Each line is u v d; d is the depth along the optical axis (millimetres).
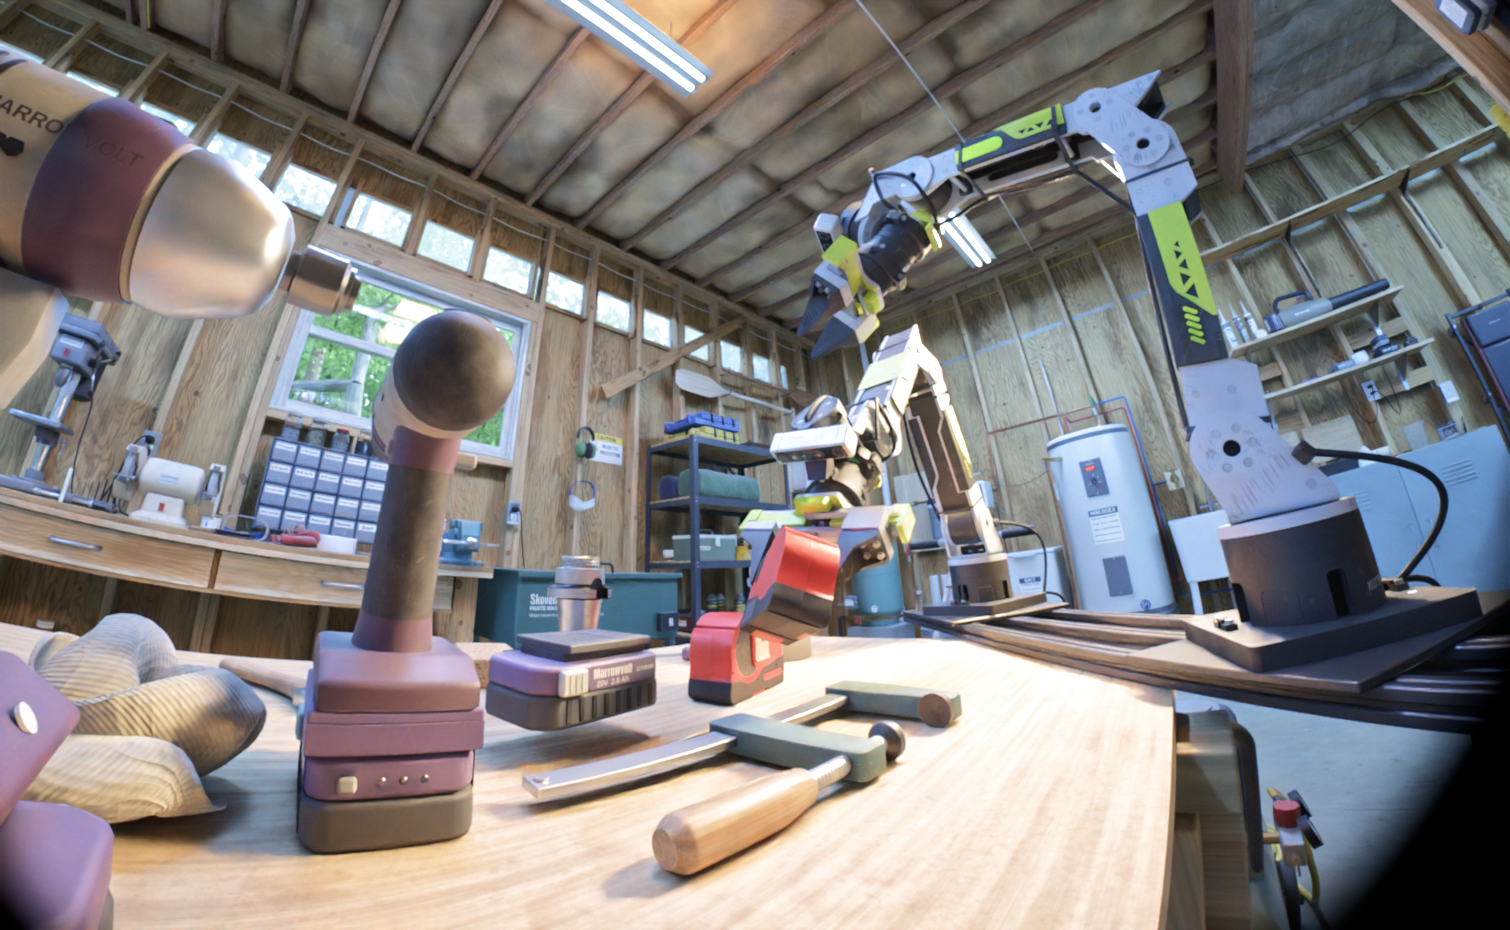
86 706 110
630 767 224
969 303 4133
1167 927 135
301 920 91
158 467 1164
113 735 111
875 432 563
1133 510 2311
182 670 165
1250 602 218
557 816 188
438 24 2099
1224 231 2699
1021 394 3560
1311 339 2144
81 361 1164
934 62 2326
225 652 1439
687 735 312
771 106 2636
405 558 211
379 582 204
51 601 1094
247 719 156
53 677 112
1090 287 3373
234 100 2173
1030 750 218
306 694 181
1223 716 210
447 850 148
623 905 125
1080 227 3420
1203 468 265
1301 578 191
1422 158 1598
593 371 3250
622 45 1928
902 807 184
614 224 3499
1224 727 196
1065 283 3534
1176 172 326
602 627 1789
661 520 3165
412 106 2516
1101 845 119
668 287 4071
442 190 2938
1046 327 3558
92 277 95
